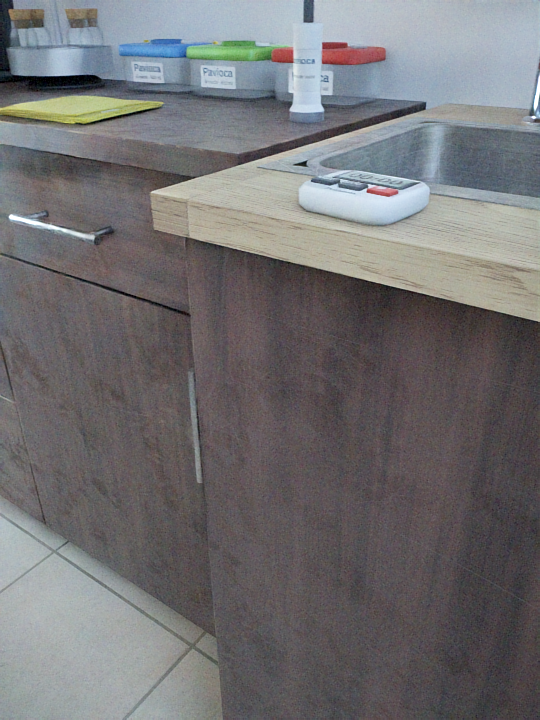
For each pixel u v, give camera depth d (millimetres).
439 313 397
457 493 447
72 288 891
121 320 853
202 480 821
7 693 1079
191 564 1009
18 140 800
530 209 431
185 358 805
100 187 767
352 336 445
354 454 490
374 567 530
